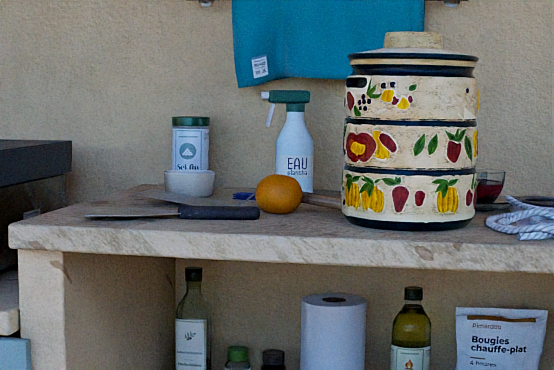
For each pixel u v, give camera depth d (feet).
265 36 5.728
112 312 5.065
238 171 6.101
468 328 5.705
